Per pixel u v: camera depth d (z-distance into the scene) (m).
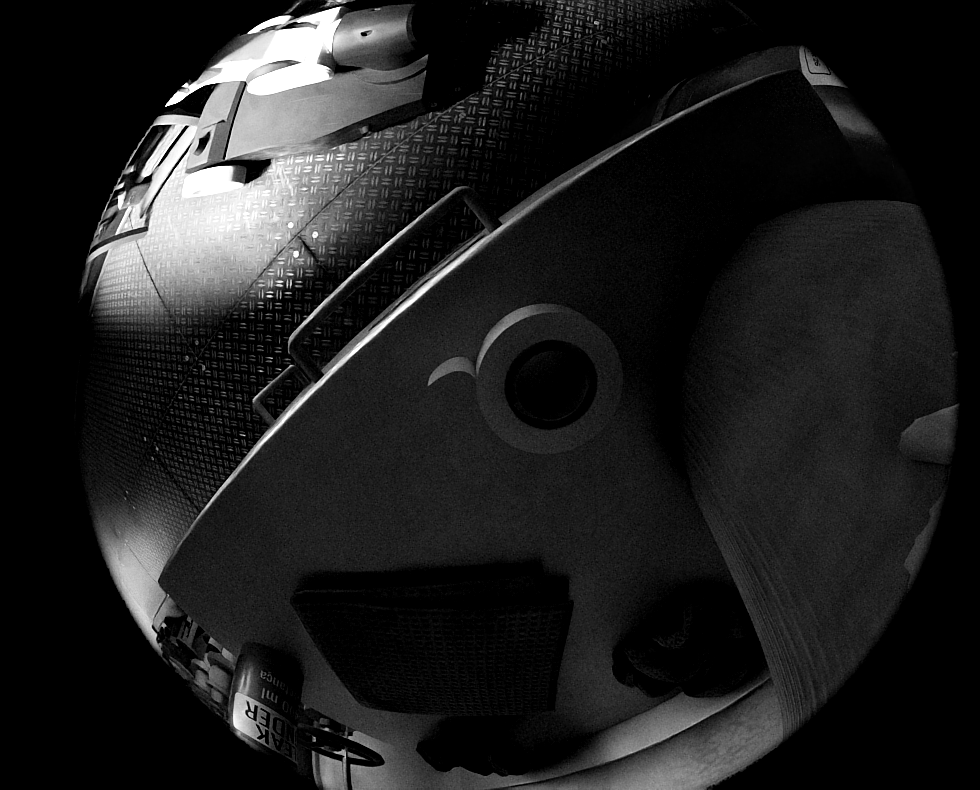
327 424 0.179
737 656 0.250
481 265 0.165
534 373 0.181
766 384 0.113
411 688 0.234
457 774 0.330
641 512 0.211
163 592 1.302
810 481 0.082
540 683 0.240
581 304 0.174
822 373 0.088
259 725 0.143
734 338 0.139
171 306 0.927
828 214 0.112
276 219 0.910
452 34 0.790
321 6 0.654
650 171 0.158
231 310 0.968
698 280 0.175
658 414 0.194
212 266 0.917
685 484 0.209
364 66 0.616
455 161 0.923
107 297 0.843
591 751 0.290
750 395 0.120
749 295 0.135
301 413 0.176
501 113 0.891
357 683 0.229
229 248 0.911
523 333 0.156
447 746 0.257
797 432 0.092
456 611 0.206
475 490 0.197
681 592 0.239
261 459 0.181
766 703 0.222
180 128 0.628
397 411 0.181
